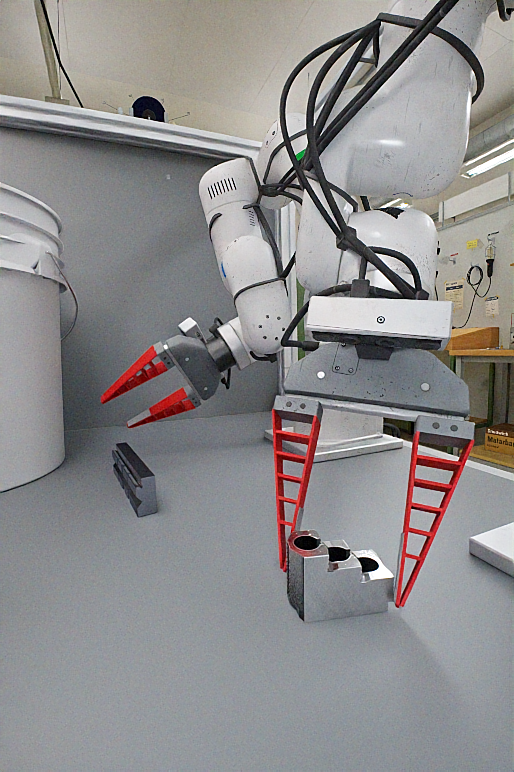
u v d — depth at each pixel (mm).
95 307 756
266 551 284
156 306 803
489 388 2759
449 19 236
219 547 291
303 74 4554
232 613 216
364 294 235
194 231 821
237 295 479
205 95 4904
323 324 231
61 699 160
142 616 214
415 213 282
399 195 298
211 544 296
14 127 667
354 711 152
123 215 760
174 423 808
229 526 326
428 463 236
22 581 249
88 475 472
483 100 5051
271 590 236
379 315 220
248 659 182
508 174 2573
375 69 556
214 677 172
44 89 4677
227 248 493
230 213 504
